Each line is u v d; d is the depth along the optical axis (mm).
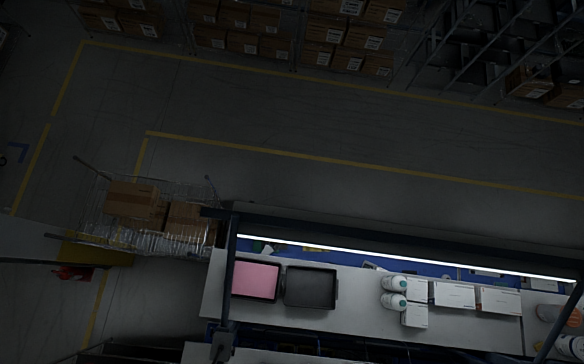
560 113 4148
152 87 3686
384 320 1743
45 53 3684
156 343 2910
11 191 3187
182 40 3919
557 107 4173
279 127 3690
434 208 3575
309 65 3991
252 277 1698
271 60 3788
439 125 3911
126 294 3007
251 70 3885
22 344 2807
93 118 3502
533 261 1299
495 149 3886
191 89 3727
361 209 3487
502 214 3634
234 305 1692
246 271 1704
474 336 1764
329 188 3525
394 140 3787
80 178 3292
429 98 4017
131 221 2183
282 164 3556
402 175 3659
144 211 1813
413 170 3692
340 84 3950
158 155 3447
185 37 3596
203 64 3845
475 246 1294
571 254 1351
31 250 1733
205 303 1681
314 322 1705
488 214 3617
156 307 2999
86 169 3326
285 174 3524
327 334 2168
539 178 3824
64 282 2987
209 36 3570
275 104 3776
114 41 3821
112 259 2664
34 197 3191
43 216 3145
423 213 3544
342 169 3609
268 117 3715
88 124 3476
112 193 1825
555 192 3788
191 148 3508
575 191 3818
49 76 3602
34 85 3551
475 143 3884
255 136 3626
